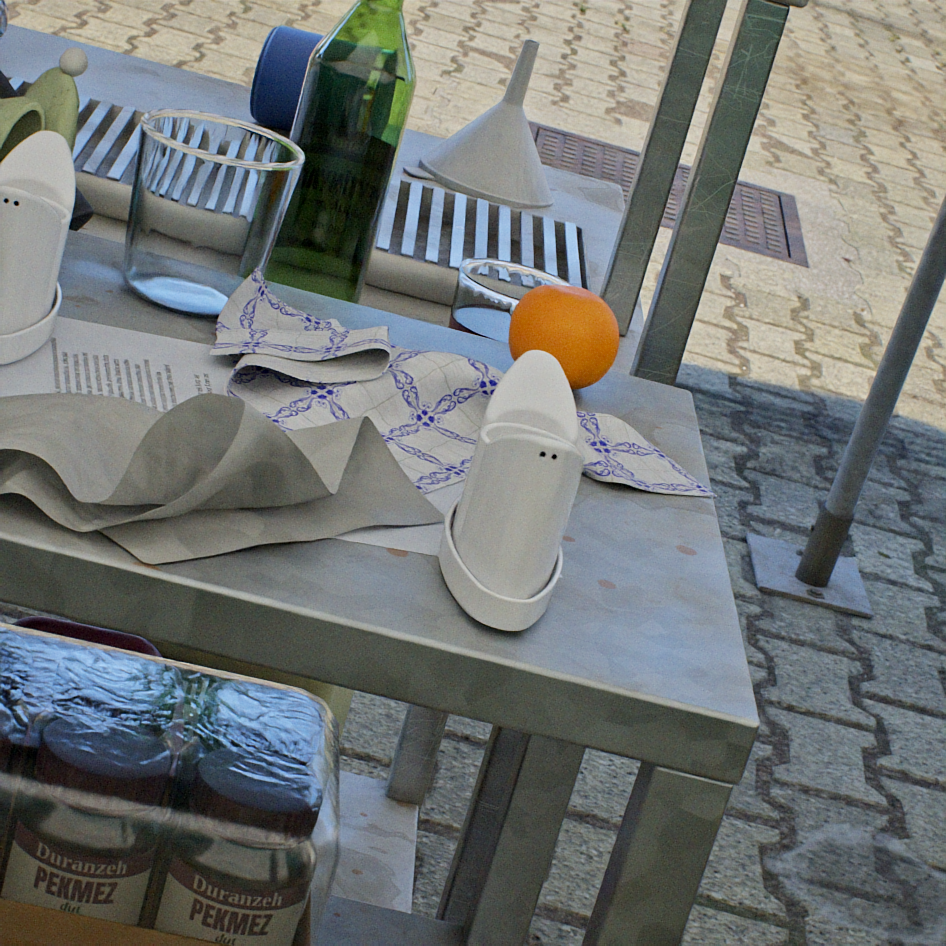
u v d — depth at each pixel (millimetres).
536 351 1117
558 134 6061
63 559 1004
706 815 1041
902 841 2977
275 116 2037
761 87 1434
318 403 1217
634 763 2982
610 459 1272
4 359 1164
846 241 5805
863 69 8166
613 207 2121
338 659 1018
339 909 1514
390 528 1113
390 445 1205
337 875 2197
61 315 1258
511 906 1497
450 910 1630
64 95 1281
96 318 1268
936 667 3518
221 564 1029
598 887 2682
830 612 3605
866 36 8860
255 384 1232
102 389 1177
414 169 2047
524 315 1340
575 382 1345
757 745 3121
